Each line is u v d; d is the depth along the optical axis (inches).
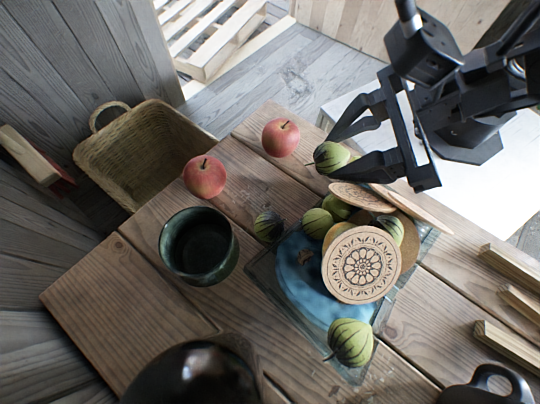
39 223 23.60
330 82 64.17
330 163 11.87
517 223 19.33
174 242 12.71
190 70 60.49
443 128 21.89
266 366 11.82
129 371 11.55
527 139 23.28
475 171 21.41
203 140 39.14
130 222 14.76
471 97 8.65
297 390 11.45
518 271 13.64
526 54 7.42
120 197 33.24
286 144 15.27
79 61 37.65
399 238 11.60
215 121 56.80
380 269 11.53
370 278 11.56
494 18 49.39
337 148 11.93
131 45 42.20
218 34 63.66
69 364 11.31
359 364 9.00
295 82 63.67
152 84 49.76
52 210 30.96
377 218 12.34
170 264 10.89
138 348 11.97
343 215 13.53
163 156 48.96
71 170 46.99
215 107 58.74
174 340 12.17
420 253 14.58
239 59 66.72
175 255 13.21
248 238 14.60
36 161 31.10
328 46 70.94
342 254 11.22
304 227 13.13
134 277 13.41
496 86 8.23
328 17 68.52
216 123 56.54
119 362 11.69
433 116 9.13
